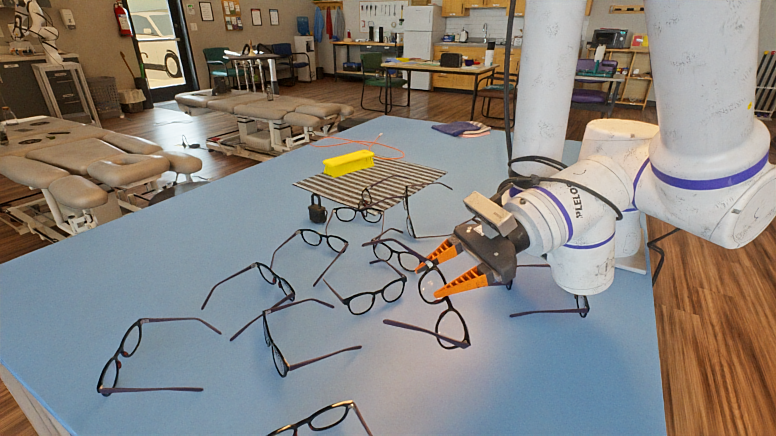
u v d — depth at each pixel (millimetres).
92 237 975
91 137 2503
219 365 615
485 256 534
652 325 697
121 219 1064
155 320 656
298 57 8787
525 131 646
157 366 613
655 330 686
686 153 615
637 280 818
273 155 3559
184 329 686
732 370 1573
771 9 5269
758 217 658
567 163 1487
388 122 2079
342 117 3663
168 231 1004
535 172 668
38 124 2732
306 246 938
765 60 5491
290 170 1412
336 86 8294
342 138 1796
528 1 569
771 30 5346
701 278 2135
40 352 638
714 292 2025
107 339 664
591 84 6716
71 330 683
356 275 832
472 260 885
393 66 5363
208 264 869
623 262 860
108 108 5520
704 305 1932
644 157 754
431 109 6170
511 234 545
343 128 3127
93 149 2216
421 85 7686
